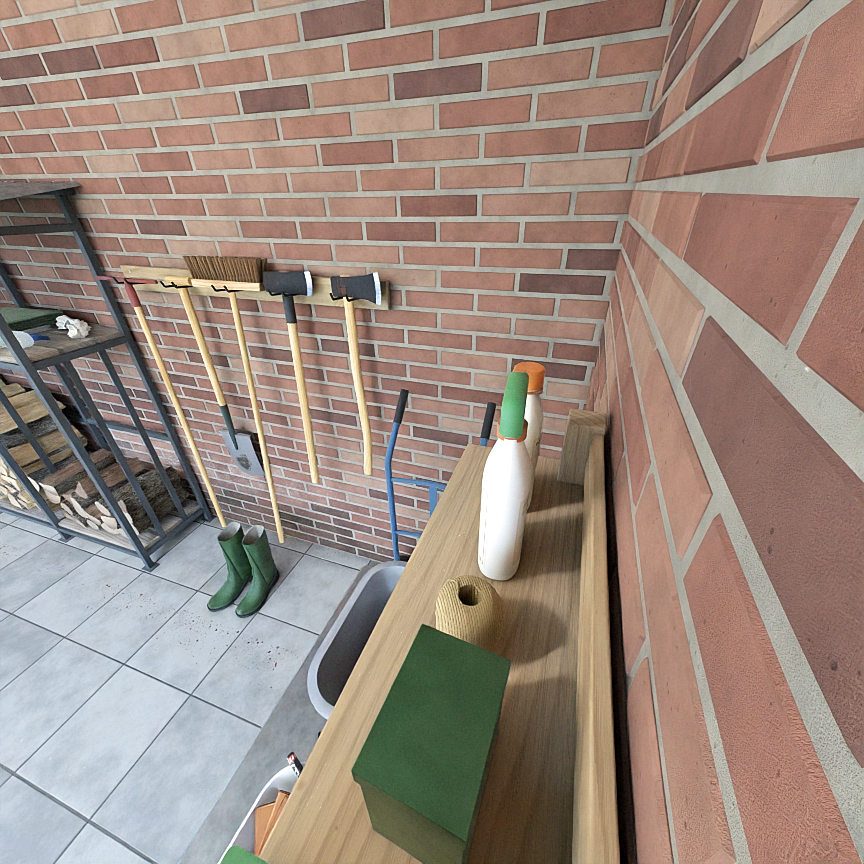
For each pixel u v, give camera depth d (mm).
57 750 1544
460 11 966
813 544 130
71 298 1994
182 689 1711
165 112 1344
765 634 151
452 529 598
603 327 1189
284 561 2284
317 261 1431
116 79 1347
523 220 1141
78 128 1494
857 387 123
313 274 1460
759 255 208
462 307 1329
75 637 1928
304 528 2343
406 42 1030
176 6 1175
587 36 915
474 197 1151
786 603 138
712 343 253
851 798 107
